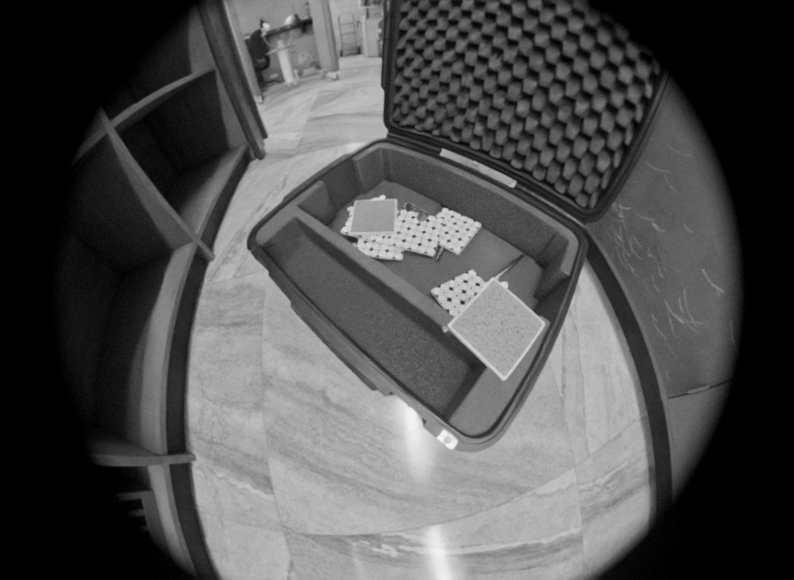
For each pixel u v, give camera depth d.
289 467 0.310
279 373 0.398
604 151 0.233
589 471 0.260
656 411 0.257
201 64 0.365
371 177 0.537
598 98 0.180
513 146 0.347
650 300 0.274
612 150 0.213
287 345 0.426
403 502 0.282
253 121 0.715
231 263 0.539
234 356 0.413
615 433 0.286
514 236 0.432
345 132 0.882
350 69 2.102
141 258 0.422
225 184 0.614
